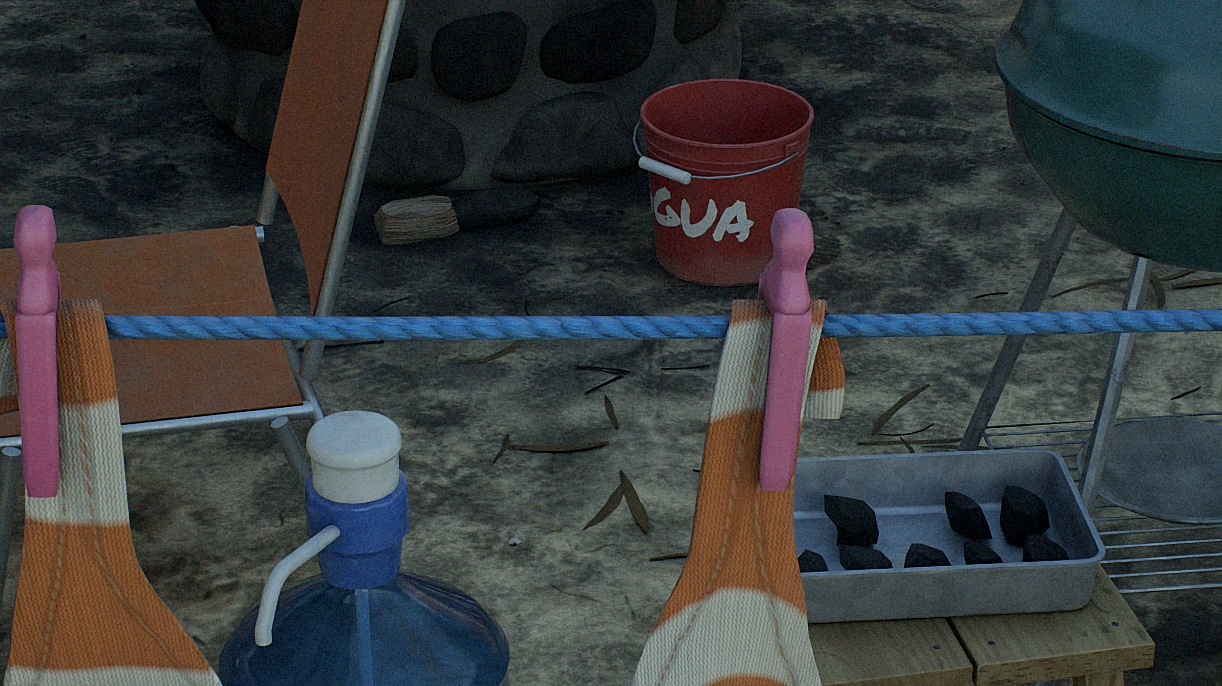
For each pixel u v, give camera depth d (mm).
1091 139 2752
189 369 3247
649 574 3403
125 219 4322
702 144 3976
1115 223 2819
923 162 4528
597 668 3228
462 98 4312
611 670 3224
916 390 3823
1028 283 4118
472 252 4214
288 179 3408
